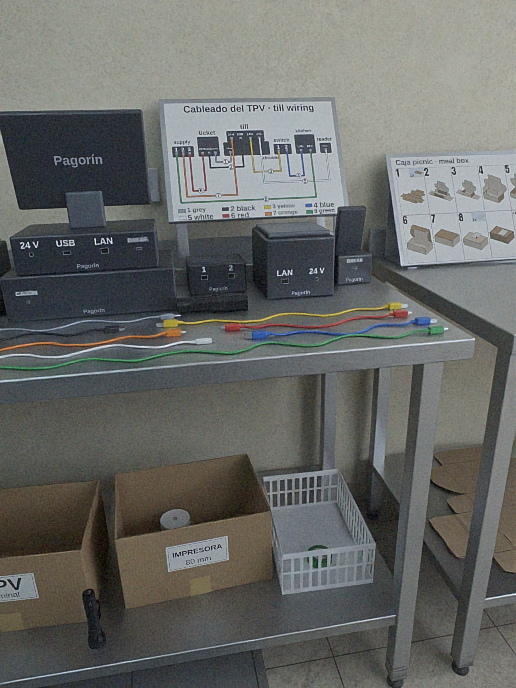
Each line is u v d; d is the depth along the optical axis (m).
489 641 1.342
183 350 0.848
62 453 1.588
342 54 1.333
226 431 1.661
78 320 1.021
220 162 1.258
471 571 1.148
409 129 1.429
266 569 1.247
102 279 1.018
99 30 1.223
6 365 0.816
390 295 1.132
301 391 1.658
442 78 1.397
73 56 1.232
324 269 1.115
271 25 1.282
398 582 1.125
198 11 1.244
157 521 1.418
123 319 1.020
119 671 1.071
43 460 1.586
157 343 0.891
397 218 1.378
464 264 1.393
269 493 1.469
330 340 0.878
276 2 1.266
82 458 1.606
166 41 1.254
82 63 1.240
